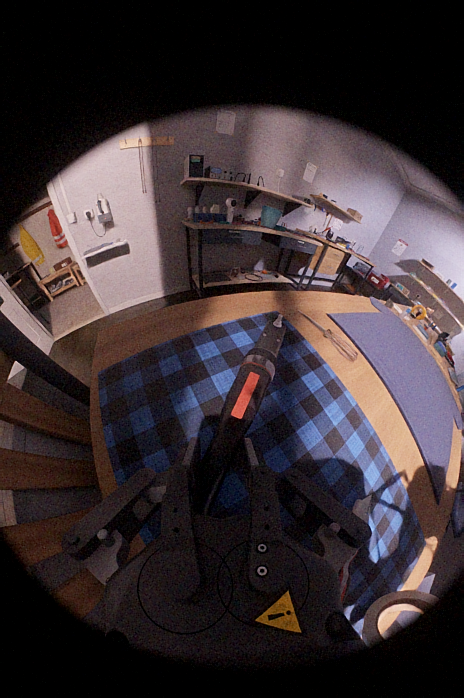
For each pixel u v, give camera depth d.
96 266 0.740
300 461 0.138
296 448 0.144
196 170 0.381
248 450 0.104
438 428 0.196
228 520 0.051
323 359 0.210
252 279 1.445
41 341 0.727
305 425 0.157
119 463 0.107
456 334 1.042
